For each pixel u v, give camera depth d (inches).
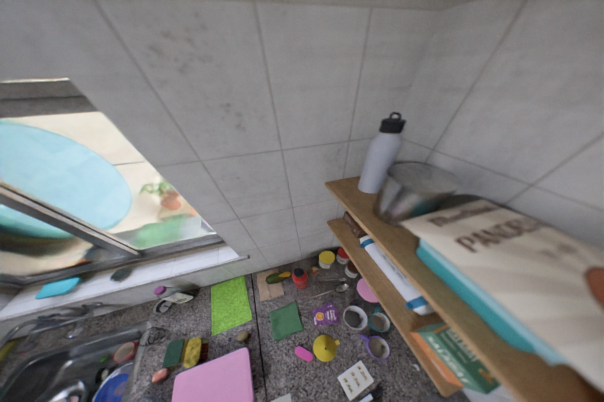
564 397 7.57
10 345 30.70
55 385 28.67
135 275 30.66
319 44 12.45
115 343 34.32
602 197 9.18
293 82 13.77
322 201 27.23
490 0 10.60
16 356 29.63
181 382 24.17
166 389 25.97
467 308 10.47
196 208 20.80
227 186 19.65
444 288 11.45
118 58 10.24
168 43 10.36
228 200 21.31
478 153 13.63
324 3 10.97
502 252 8.21
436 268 11.79
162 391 25.82
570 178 9.94
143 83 11.34
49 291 27.05
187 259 33.02
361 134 19.57
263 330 31.59
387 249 14.07
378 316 32.51
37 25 8.67
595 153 8.96
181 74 11.54
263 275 40.07
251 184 20.45
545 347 7.31
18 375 27.75
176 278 32.37
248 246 31.13
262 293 36.79
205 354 28.43
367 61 14.17
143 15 9.35
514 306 7.15
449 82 13.92
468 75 12.69
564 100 9.32
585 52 8.36
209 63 11.53
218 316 33.52
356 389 25.27
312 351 29.01
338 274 39.87
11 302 27.51
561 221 10.77
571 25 8.47
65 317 31.40
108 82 10.85
